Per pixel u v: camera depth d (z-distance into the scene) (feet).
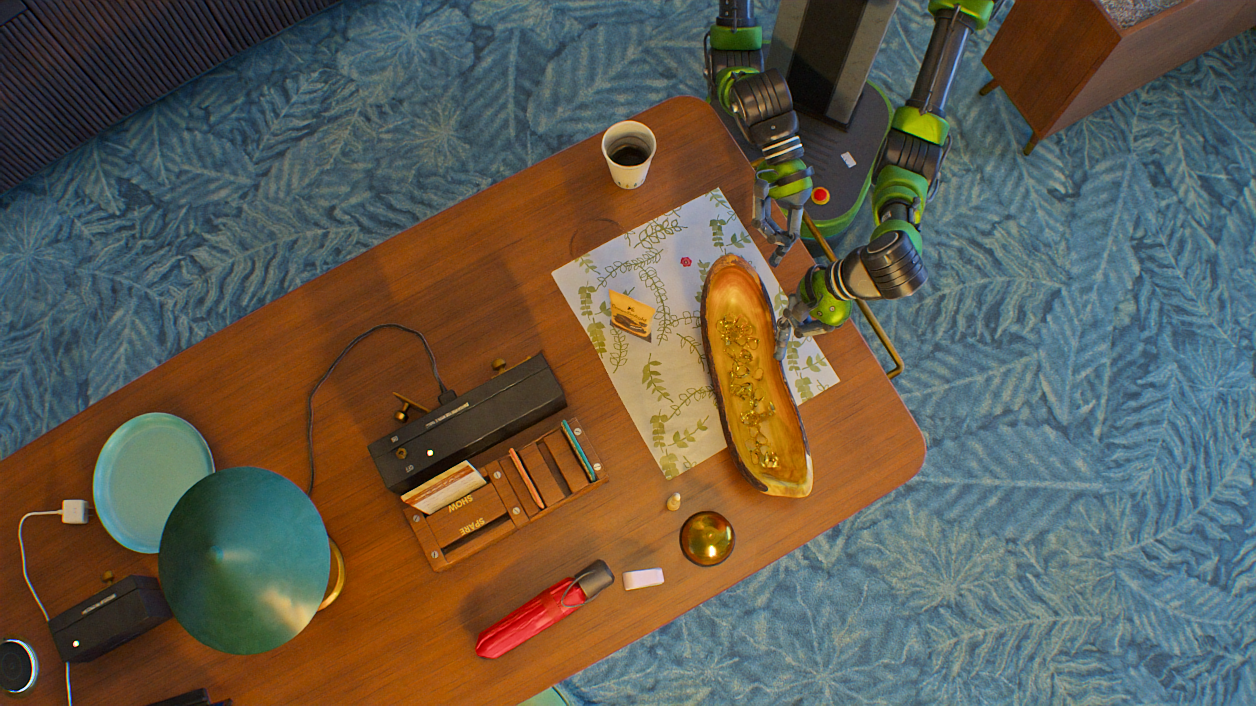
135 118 8.874
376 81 8.965
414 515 4.786
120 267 8.432
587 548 4.897
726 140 5.534
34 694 4.600
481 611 4.802
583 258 5.320
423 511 4.663
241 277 8.409
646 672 7.526
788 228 4.733
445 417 4.767
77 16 7.040
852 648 7.585
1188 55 8.300
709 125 5.560
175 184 8.667
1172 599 7.672
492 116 8.859
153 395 5.088
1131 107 9.007
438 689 4.690
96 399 8.080
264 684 4.673
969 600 7.689
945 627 7.629
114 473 4.941
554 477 4.851
